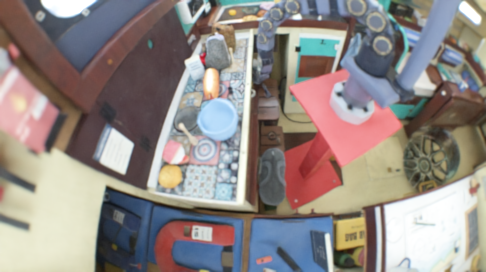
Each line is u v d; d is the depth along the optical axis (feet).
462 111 1.980
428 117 2.873
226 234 2.011
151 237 2.216
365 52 1.009
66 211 0.603
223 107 1.751
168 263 1.835
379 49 0.875
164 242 2.004
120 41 1.048
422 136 2.612
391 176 3.441
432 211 0.920
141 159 1.447
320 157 2.582
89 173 0.870
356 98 1.368
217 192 1.401
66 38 0.632
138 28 1.233
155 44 1.577
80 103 0.758
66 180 0.659
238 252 2.017
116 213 2.281
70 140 0.726
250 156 2.564
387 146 3.895
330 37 2.621
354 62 1.176
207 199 1.384
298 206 3.591
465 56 1.967
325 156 2.578
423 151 2.632
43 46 0.399
